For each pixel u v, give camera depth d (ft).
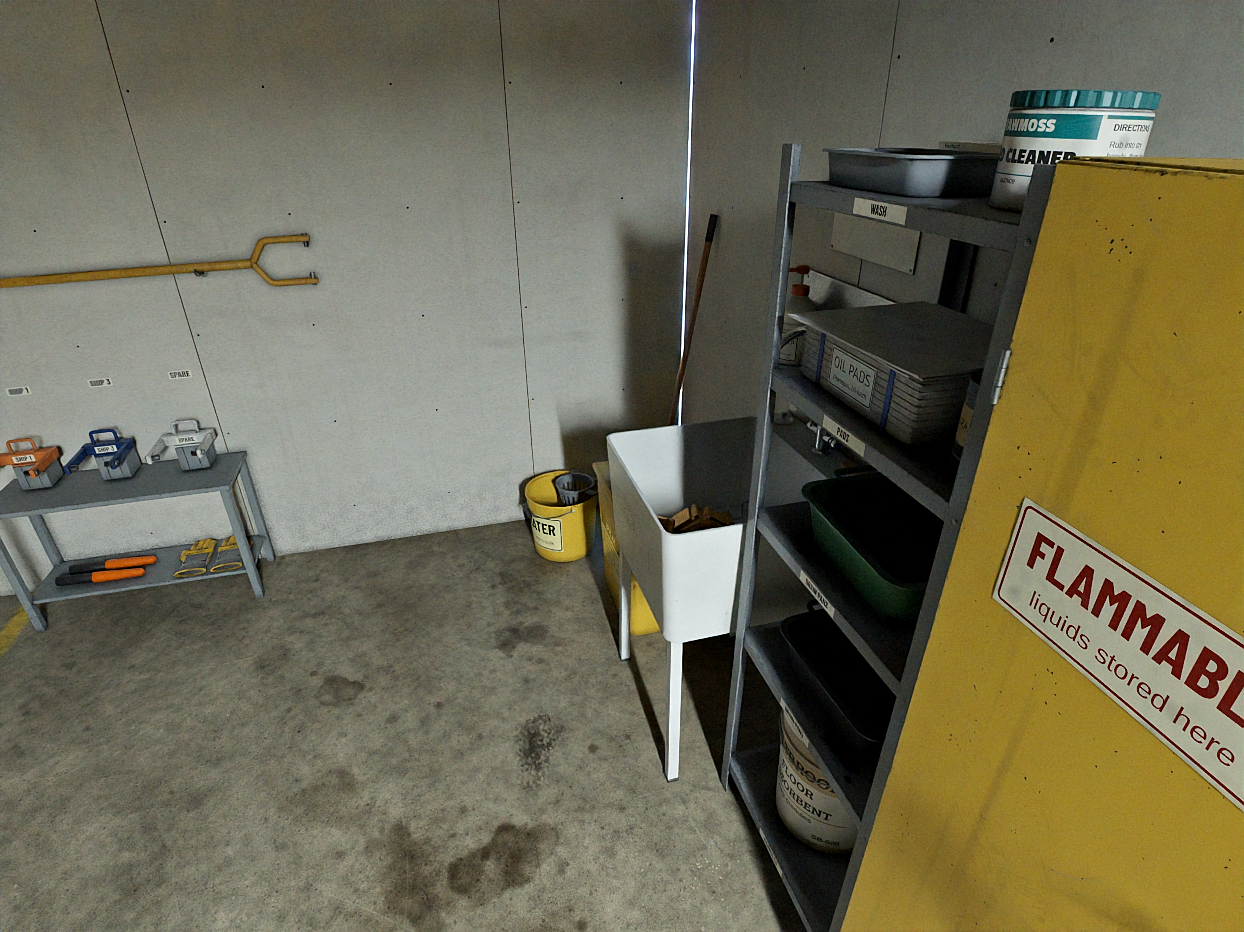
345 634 7.970
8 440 7.417
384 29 6.958
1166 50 2.863
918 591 3.330
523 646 7.779
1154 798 1.847
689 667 7.459
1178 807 1.778
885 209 2.886
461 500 9.802
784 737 5.046
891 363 3.089
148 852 5.518
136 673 7.381
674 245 8.901
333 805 5.948
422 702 7.031
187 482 7.847
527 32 7.326
